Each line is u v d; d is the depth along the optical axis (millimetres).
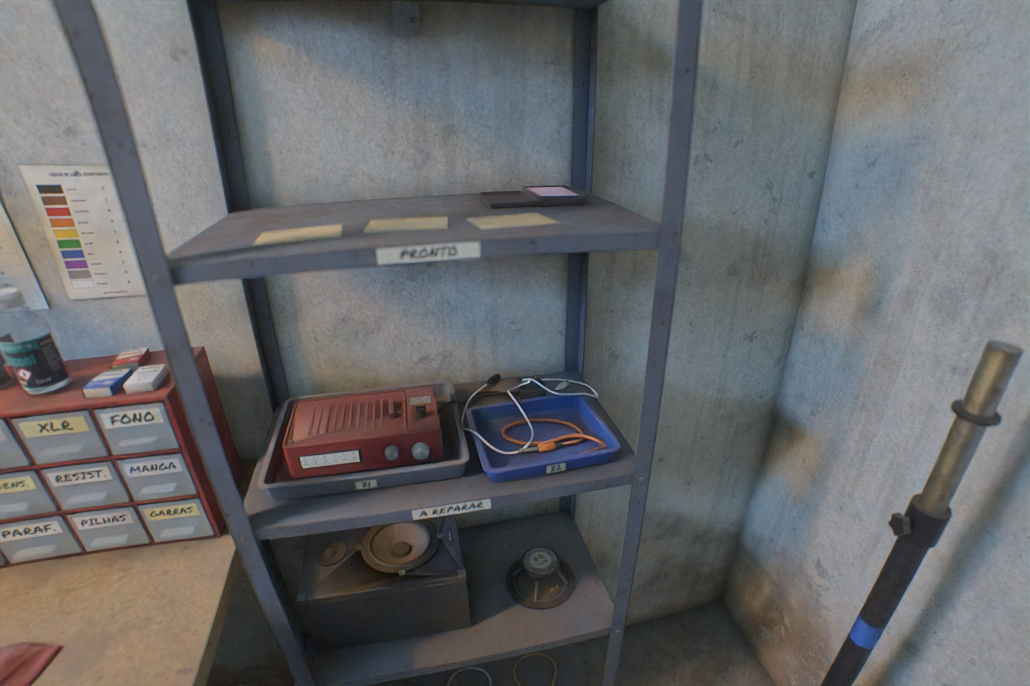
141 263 465
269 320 855
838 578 1089
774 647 1334
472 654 875
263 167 756
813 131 971
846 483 1054
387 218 665
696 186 960
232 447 877
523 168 865
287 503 685
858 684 1040
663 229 599
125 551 731
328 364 925
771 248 1066
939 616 846
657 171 928
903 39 801
